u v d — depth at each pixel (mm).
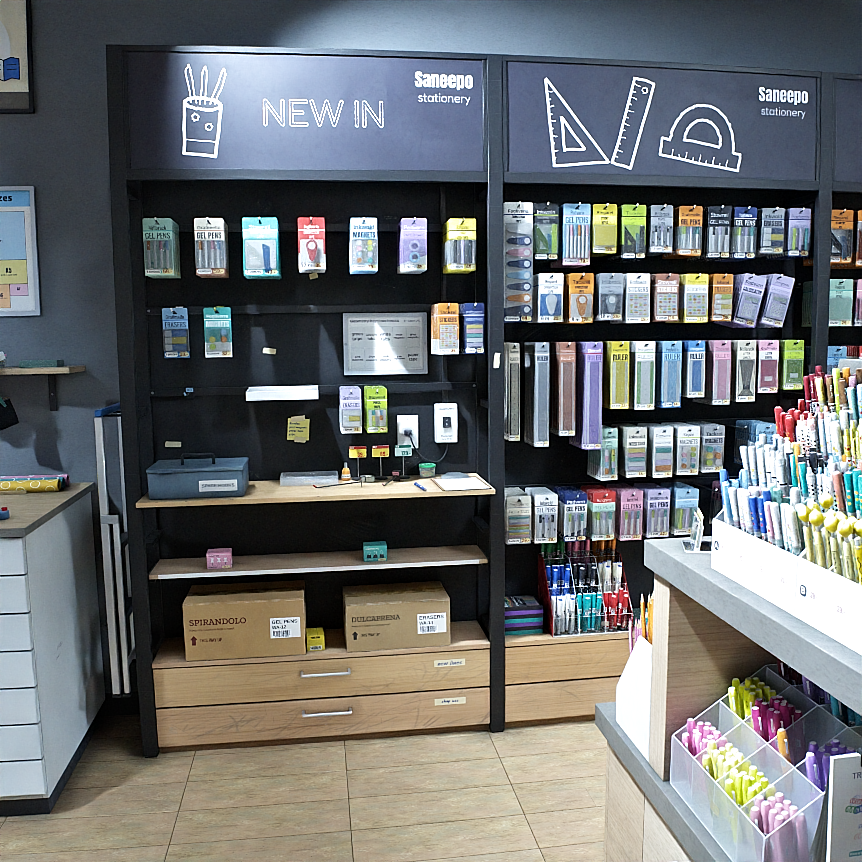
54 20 2740
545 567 3029
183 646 2835
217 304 2817
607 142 2710
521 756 2709
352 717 2800
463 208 2900
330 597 2985
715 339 3056
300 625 2742
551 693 2894
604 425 2974
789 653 1061
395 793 2495
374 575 2999
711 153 2764
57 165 2794
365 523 2974
